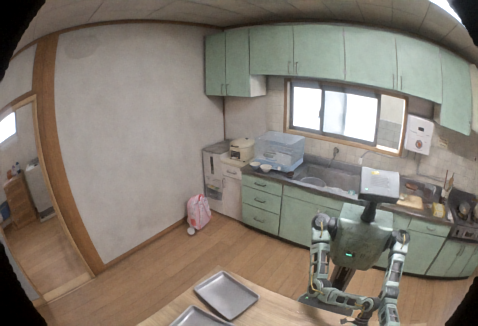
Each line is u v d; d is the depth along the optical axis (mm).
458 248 1109
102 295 1491
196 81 2535
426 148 1558
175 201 2680
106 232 1877
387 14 1156
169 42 2043
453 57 901
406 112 1722
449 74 1021
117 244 2007
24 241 1605
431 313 912
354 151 2217
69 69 1213
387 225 839
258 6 1666
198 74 2530
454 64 927
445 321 504
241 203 2757
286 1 1464
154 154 2287
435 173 1654
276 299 918
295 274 2019
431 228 1362
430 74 1178
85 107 1485
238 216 2865
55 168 1306
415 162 1799
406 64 1307
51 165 1265
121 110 1827
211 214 3056
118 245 2020
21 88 770
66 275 1527
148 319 736
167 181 2516
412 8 774
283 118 2600
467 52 717
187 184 2802
